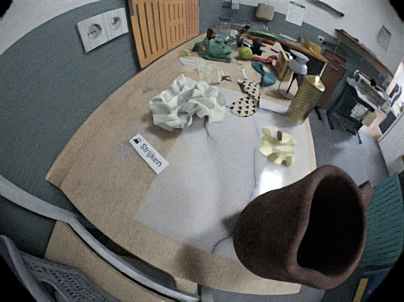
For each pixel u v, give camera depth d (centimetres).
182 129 33.2
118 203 22.3
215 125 34.1
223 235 19.7
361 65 89.6
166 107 31.1
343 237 6.6
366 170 106.2
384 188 36.6
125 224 20.0
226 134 32.5
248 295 53.4
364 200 6.2
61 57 16.2
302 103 30.3
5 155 7.5
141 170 26.8
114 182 24.8
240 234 13.0
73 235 18.7
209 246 18.6
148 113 36.8
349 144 135.5
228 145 30.7
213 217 21.7
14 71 6.6
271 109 38.6
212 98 32.6
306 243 12.4
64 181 23.1
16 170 10.2
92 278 13.3
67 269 9.8
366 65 83.3
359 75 89.4
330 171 8.2
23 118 11.6
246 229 12.3
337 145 134.6
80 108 26.3
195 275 15.4
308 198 6.8
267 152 29.5
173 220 21.2
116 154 28.8
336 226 8.6
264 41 88.0
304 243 12.8
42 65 12.6
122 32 28.1
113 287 13.4
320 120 162.1
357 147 131.8
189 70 51.4
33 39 7.8
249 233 11.4
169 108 31.3
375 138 144.9
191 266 16.4
